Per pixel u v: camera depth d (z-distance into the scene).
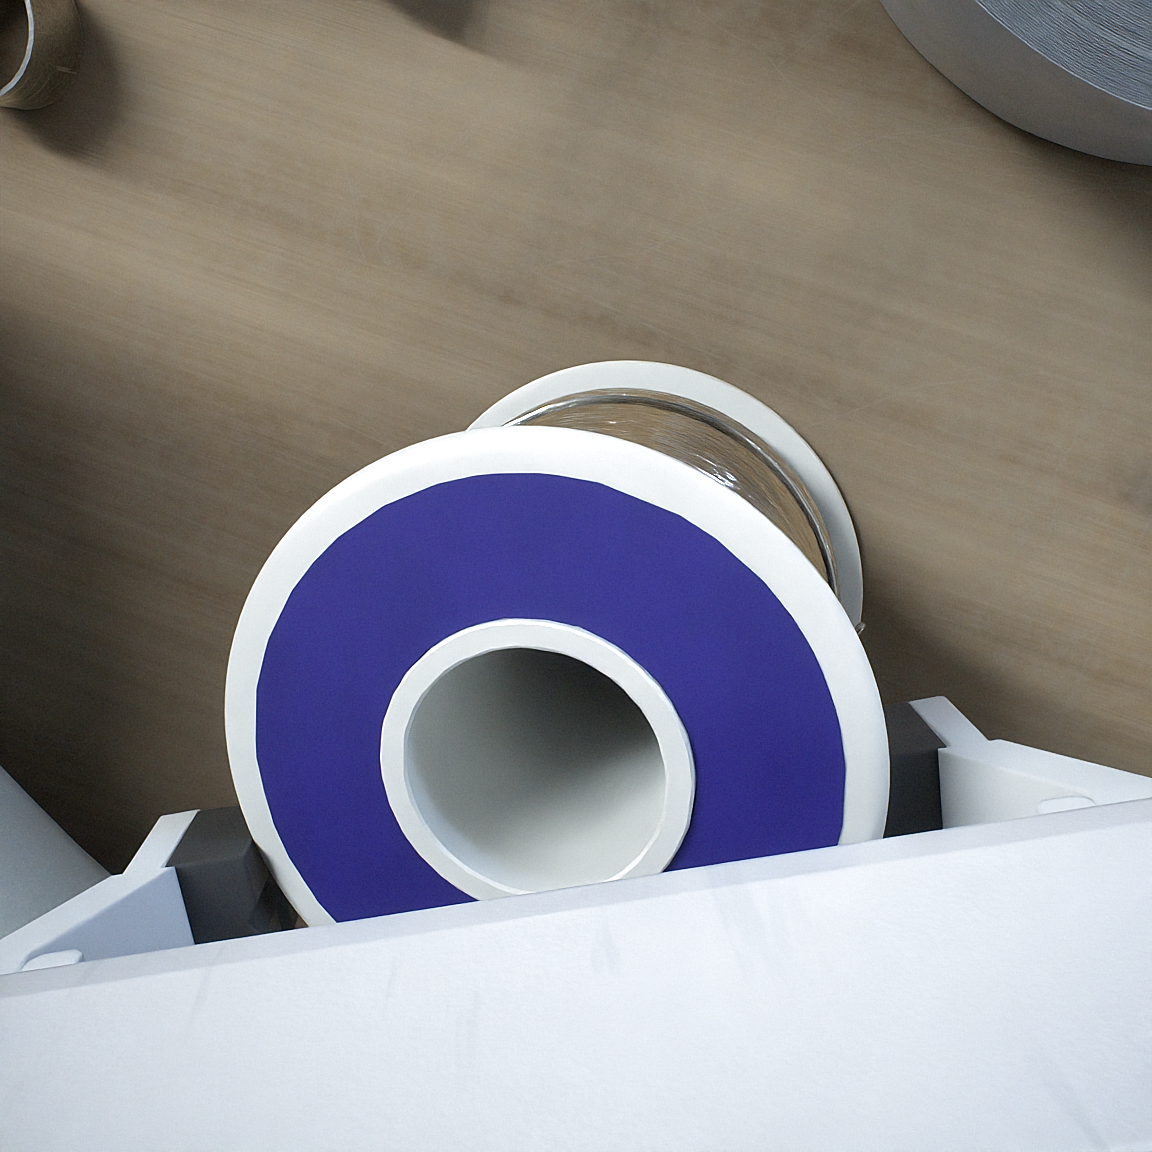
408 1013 0.084
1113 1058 0.070
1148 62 0.114
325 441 0.193
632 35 0.166
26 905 0.185
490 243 0.178
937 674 0.182
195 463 0.199
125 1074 0.082
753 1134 0.068
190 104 0.182
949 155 0.161
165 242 0.189
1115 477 0.168
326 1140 0.073
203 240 0.188
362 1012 0.085
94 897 0.125
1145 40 0.113
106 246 0.191
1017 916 0.084
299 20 0.175
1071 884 0.087
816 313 0.171
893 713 0.142
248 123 0.181
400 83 0.174
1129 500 0.169
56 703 0.219
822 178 0.165
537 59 0.169
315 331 0.188
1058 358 0.165
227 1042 0.084
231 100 0.180
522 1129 0.071
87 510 0.206
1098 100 0.120
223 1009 0.087
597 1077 0.075
